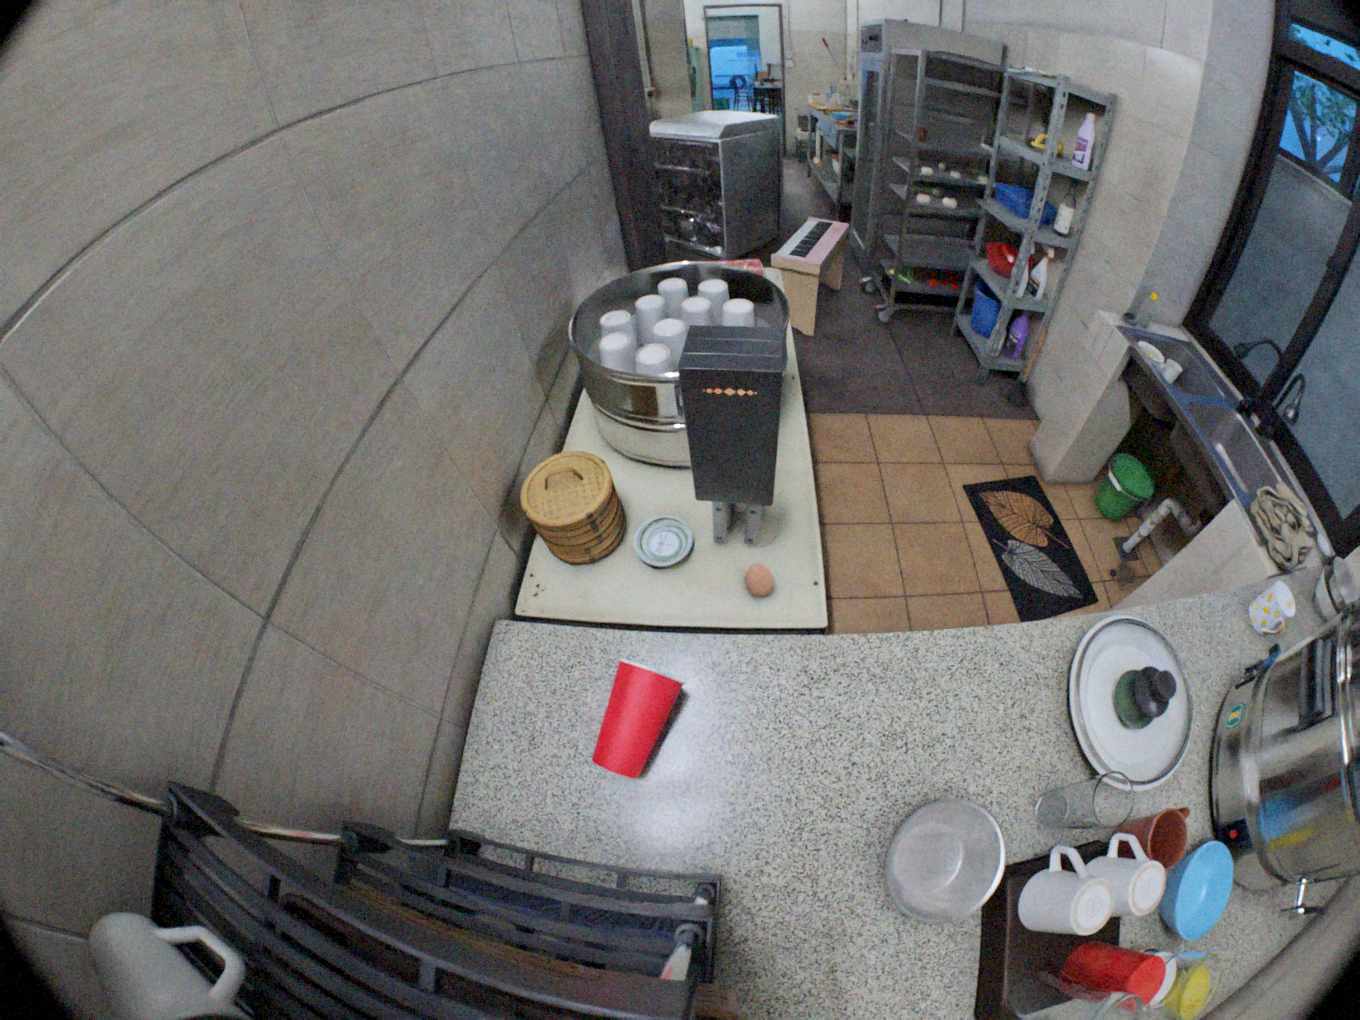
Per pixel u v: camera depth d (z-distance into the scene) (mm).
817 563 725
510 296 707
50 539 94
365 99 310
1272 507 552
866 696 548
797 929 373
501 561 703
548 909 329
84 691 101
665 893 417
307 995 80
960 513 1605
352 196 337
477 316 613
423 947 111
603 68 954
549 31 673
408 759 429
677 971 156
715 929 351
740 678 585
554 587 741
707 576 731
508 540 729
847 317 2479
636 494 848
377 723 391
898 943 339
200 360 211
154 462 178
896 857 410
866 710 536
